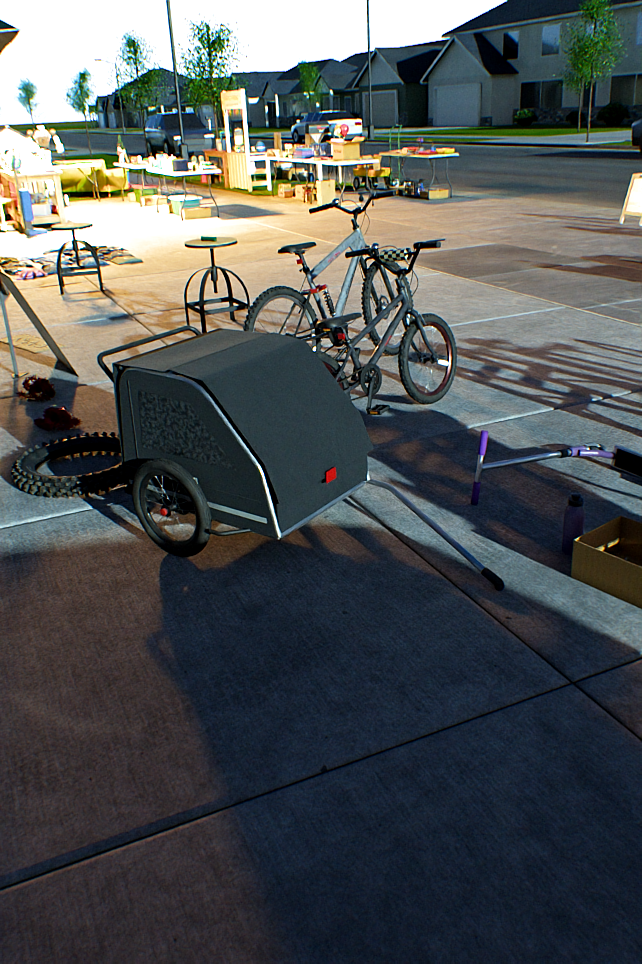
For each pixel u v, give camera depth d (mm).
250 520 3089
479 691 2470
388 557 3225
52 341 5629
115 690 2555
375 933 1765
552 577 3035
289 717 2404
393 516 3544
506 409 4695
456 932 1758
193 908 1841
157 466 3171
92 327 7023
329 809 2082
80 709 2480
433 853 1945
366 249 4582
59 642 2804
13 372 5869
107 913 1840
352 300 7516
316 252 10105
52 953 1757
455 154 14681
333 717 2395
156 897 1871
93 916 1834
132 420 3284
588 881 1857
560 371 5294
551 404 4736
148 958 1737
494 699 2434
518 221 11785
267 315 7127
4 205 17671
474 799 2090
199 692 2527
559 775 2150
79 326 7080
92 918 1830
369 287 5483
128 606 2990
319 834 2012
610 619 2776
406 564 3170
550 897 1824
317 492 3191
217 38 21277
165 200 16385
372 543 3334
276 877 1905
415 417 4646
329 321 4133
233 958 1728
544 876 1874
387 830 2013
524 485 3765
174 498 3278
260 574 3153
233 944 1757
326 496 3247
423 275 8462
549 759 2204
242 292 8083
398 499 3694
